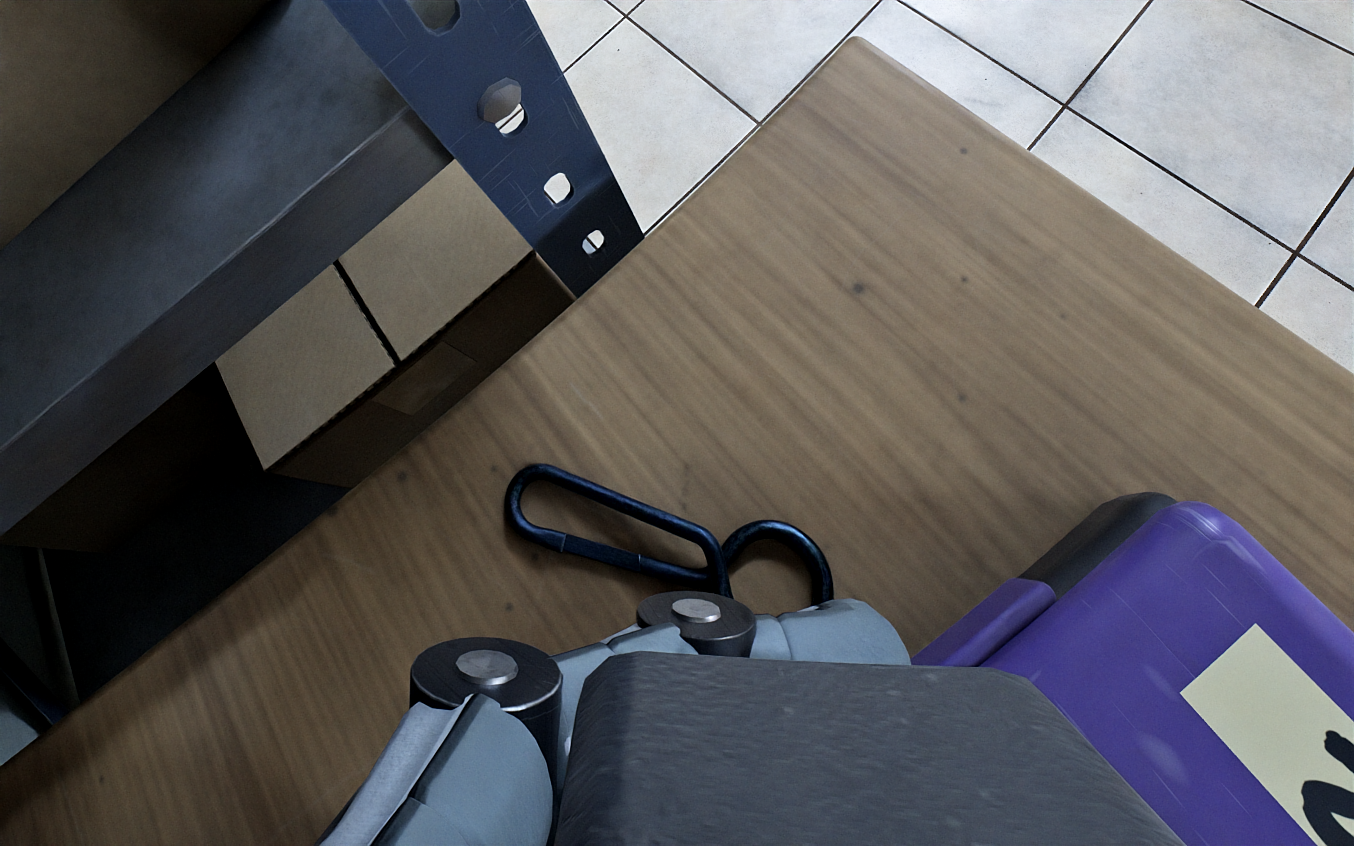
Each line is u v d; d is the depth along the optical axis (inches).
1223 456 5.30
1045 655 4.00
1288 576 3.74
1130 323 6.09
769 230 7.93
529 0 55.87
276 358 15.84
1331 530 4.77
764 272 7.70
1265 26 35.36
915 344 6.74
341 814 2.10
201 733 6.89
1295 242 29.92
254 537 20.18
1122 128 35.77
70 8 7.22
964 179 7.40
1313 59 33.55
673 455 7.01
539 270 15.74
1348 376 5.22
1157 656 3.75
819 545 6.11
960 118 7.76
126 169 8.10
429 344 15.03
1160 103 35.62
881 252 7.34
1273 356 5.51
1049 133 37.19
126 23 7.67
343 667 6.87
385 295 15.81
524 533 6.93
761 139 8.54
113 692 7.41
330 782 6.29
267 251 7.21
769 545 6.26
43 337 7.19
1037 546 5.49
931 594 5.59
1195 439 5.44
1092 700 3.75
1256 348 5.59
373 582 7.27
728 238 8.05
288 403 15.14
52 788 6.99
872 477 6.26
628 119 47.62
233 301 7.33
